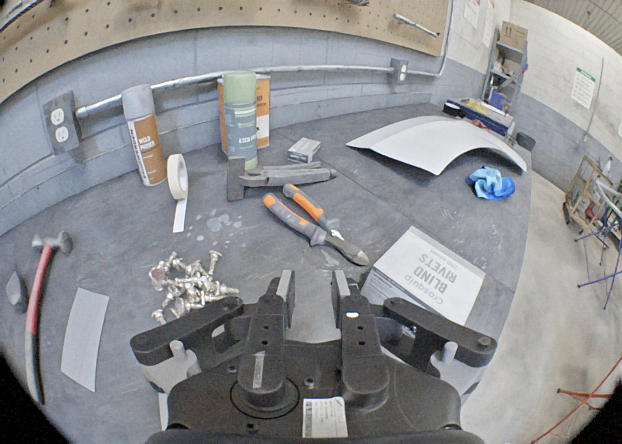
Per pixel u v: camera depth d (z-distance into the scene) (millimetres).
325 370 55
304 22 532
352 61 755
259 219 370
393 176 521
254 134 450
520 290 1138
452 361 56
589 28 1645
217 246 312
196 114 504
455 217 417
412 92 1115
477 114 1237
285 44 563
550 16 1646
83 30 192
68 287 170
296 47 589
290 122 703
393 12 711
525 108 2818
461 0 1039
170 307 218
